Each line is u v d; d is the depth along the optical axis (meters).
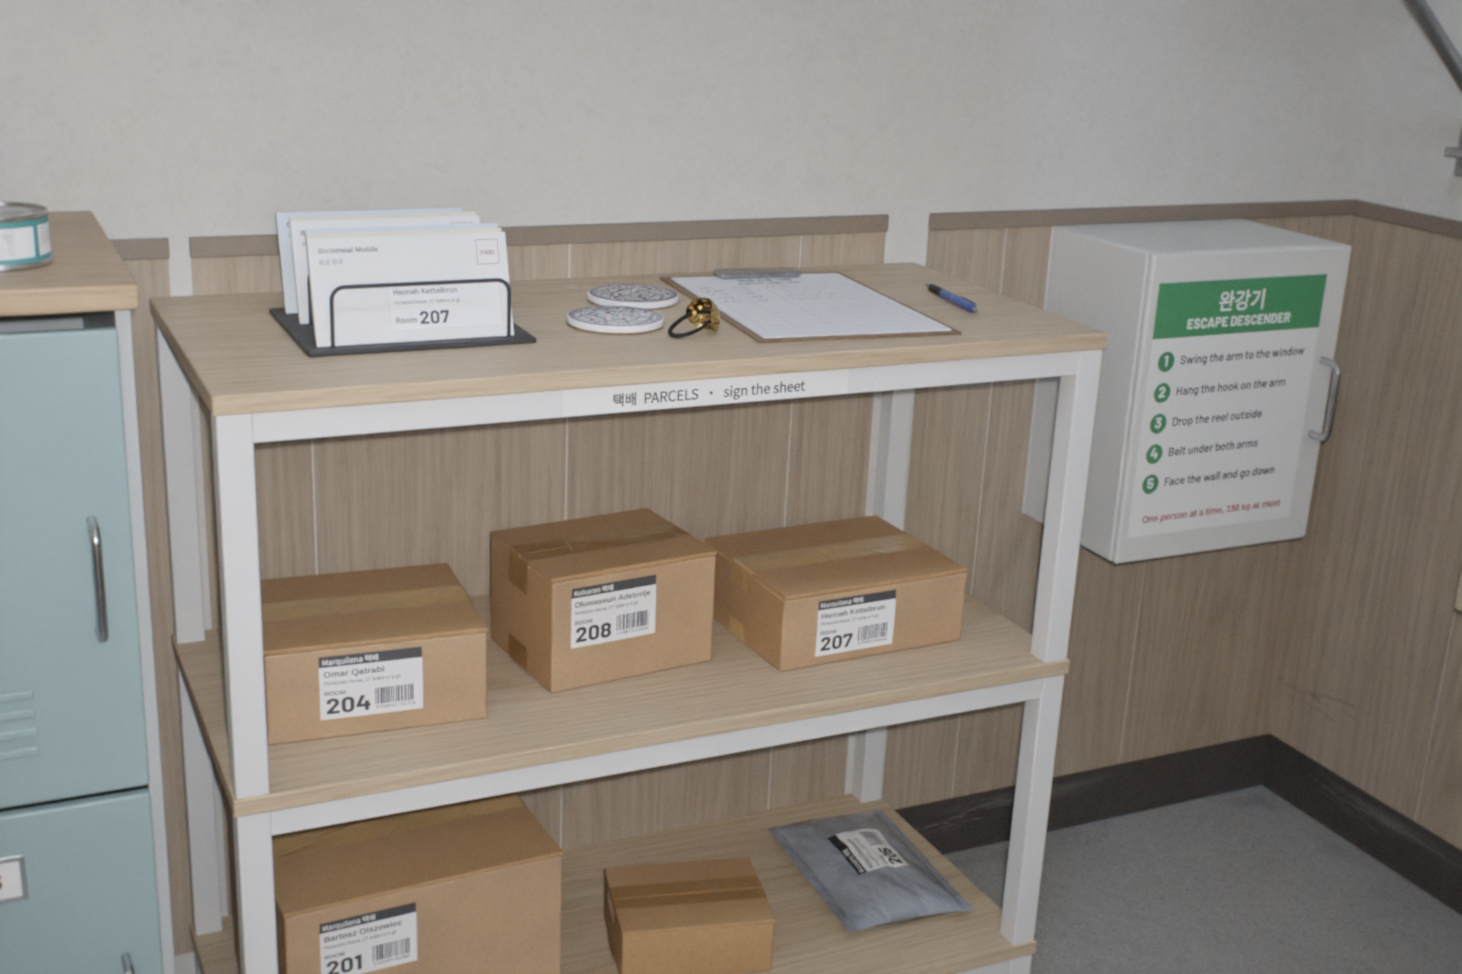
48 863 1.503
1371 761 2.498
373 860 1.759
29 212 1.438
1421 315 2.335
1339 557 2.517
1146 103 2.217
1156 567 2.474
